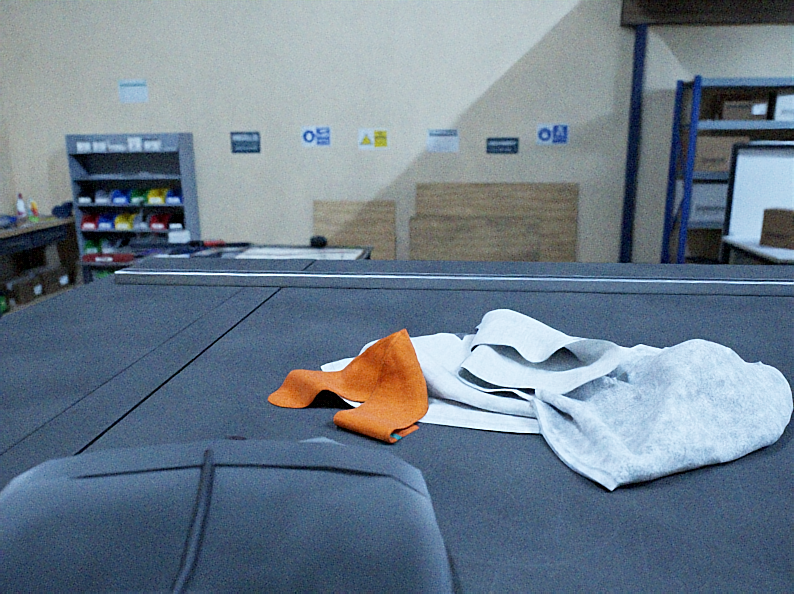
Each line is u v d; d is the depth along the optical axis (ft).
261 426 1.872
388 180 20.056
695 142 16.903
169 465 1.121
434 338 2.287
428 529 1.040
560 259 19.788
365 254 13.834
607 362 1.924
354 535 0.976
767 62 17.982
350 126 19.782
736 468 1.608
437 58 18.995
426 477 1.586
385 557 0.951
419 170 19.869
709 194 17.315
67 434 1.829
